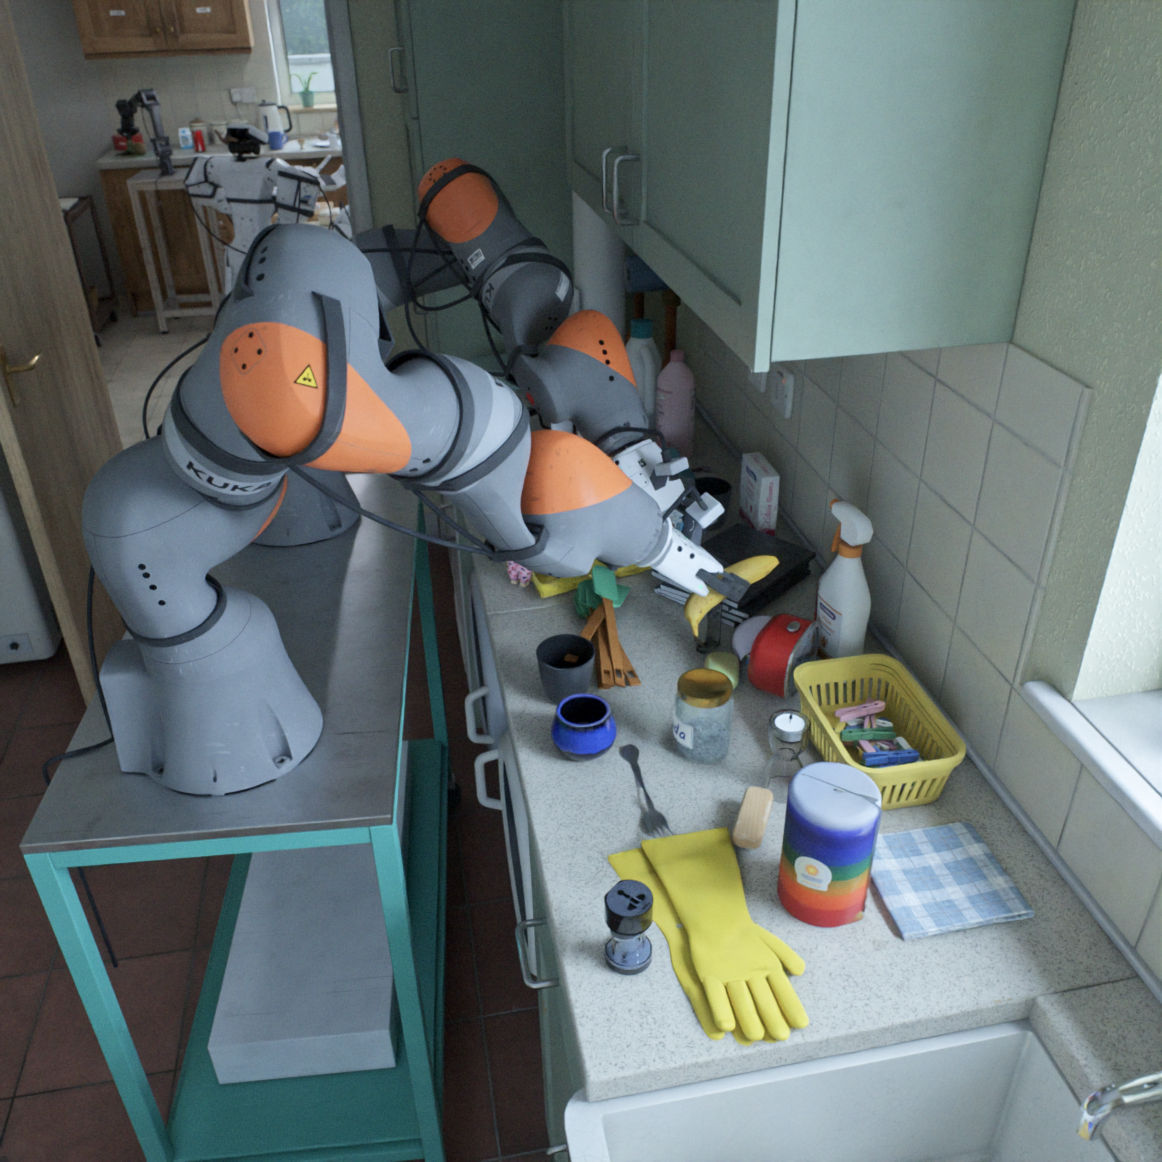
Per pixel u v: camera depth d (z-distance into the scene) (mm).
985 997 1100
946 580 1452
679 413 2222
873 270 1166
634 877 1247
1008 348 1243
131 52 6023
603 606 1701
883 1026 1076
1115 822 1143
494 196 1655
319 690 1547
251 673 1335
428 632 2381
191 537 1209
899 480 1558
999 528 1306
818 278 1159
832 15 1025
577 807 1360
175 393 1048
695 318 2525
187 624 1260
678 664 1630
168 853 1315
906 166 1114
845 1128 1134
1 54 2748
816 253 1144
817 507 1884
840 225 1133
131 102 5802
